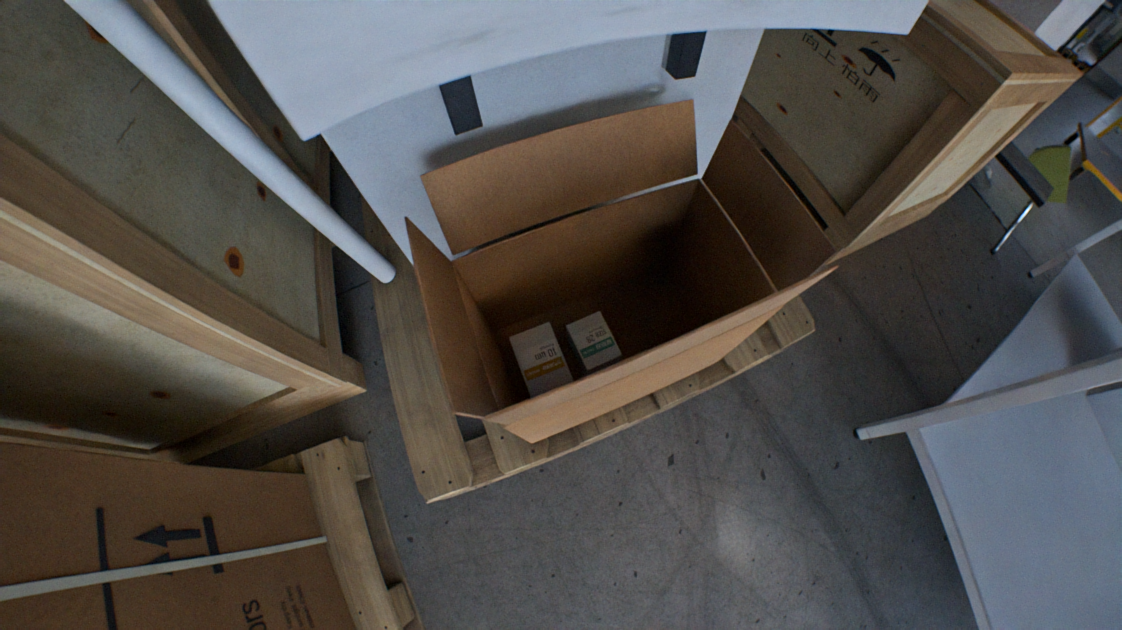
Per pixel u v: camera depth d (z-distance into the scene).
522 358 0.695
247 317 0.502
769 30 0.821
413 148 0.478
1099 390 0.537
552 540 0.754
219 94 0.517
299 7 0.110
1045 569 0.428
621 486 0.796
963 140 0.568
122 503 0.265
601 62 0.466
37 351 0.269
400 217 0.584
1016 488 0.513
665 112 0.498
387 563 0.714
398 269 0.881
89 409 0.417
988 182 1.129
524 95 0.475
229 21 0.098
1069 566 0.417
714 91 0.585
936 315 0.930
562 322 0.813
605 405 0.628
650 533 0.754
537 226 0.768
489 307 0.704
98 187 0.251
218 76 0.501
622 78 0.504
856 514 0.733
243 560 0.414
